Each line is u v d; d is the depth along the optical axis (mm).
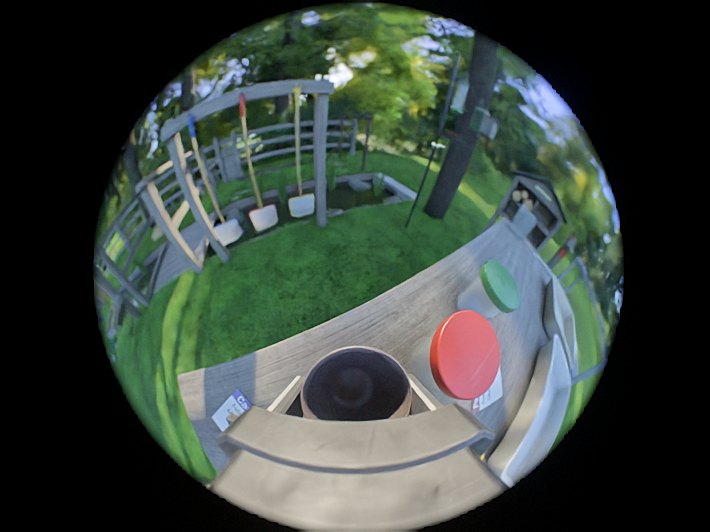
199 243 1133
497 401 101
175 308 622
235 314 800
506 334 170
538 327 175
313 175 2231
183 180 385
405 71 2484
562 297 199
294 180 2069
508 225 494
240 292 902
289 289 964
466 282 231
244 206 1798
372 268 1159
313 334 159
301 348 147
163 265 840
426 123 5525
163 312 567
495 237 366
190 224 1321
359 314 180
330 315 904
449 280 229
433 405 52
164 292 664
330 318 902
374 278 1085
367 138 2125
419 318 184
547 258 2308
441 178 1410
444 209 1655
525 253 369
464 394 65
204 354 562
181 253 663
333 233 1365
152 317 465
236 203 1675
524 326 179
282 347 143
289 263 1111
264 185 1961
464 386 69
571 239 458
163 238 1083
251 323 784
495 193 4907
